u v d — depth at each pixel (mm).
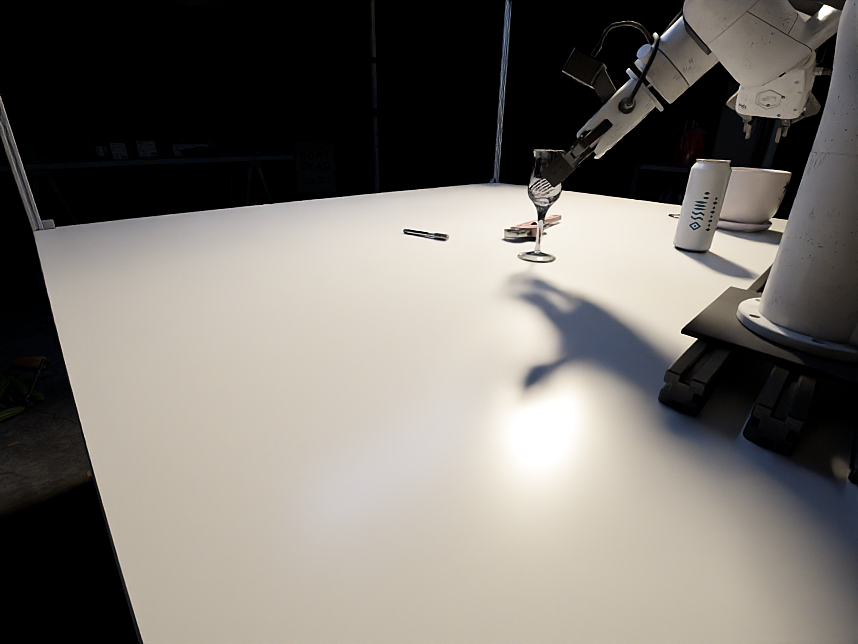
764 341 359
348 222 968
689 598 190
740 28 423
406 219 1015
